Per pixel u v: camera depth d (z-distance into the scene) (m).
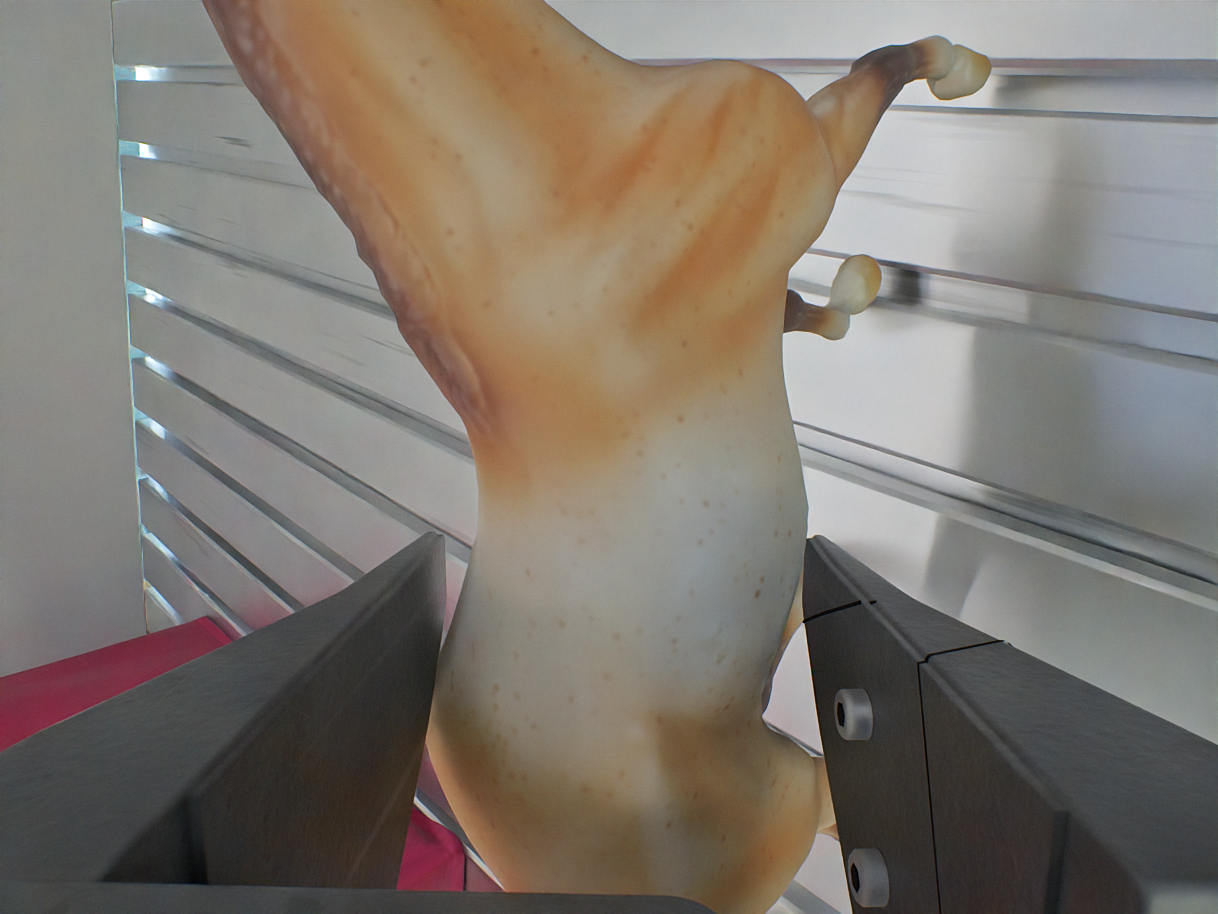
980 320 0.182
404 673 0.108
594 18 0.242
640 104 0.100
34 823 0.057
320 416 0.389
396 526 0.357
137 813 0.058
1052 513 0.188
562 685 0.105
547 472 0.104
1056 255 0.169
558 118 0.096
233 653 0.085
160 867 0.058
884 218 0.192
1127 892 0.053
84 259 0.521
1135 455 0.165
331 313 0.369
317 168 0.089
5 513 0.530
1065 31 0.162
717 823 0.112
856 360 0.202
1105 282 0.164
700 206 0.101
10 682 0.443
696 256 0.102
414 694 0.113
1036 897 0.062
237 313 0.434
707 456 0.106
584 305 0.096
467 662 0.115
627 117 0.099
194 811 0.061
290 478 0.420
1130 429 0.164
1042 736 0.069
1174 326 0.167
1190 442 0.158
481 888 0.353
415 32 0.087
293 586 0.436
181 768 0.064
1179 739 0.068
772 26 0.204
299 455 0.420
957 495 0.202
